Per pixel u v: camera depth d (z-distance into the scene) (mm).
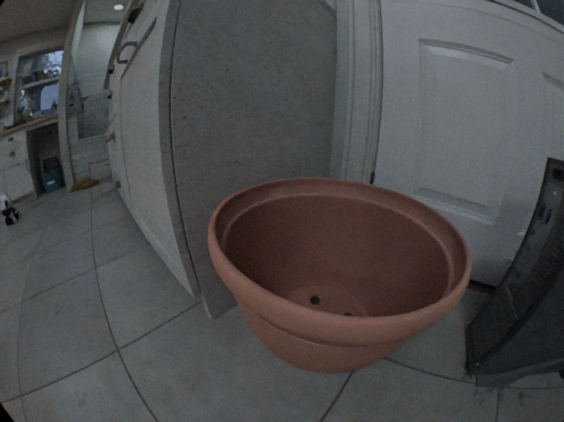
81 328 248
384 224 427
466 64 314
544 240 133
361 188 457
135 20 252
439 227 288
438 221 294
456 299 123
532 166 262
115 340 270
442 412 146
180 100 233
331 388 260
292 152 496
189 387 234
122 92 419
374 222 447
